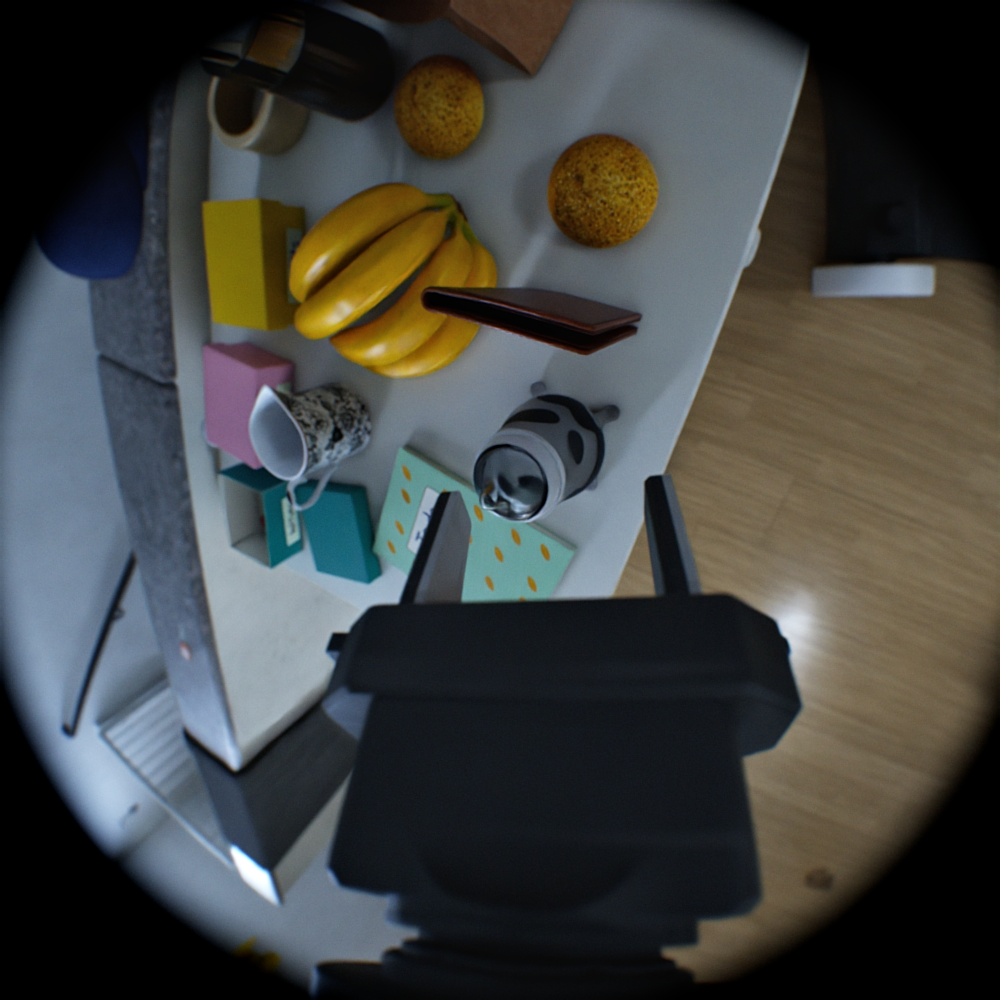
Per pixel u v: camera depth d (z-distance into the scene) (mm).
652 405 359
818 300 863
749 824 80
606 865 75
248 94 392
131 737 1931
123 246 440
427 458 469
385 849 84
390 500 498
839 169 638
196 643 751
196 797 2451
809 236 829
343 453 468
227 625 790
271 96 343
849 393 899
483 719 100
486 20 233
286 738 1061
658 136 289
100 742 1767
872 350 853
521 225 349
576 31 281
